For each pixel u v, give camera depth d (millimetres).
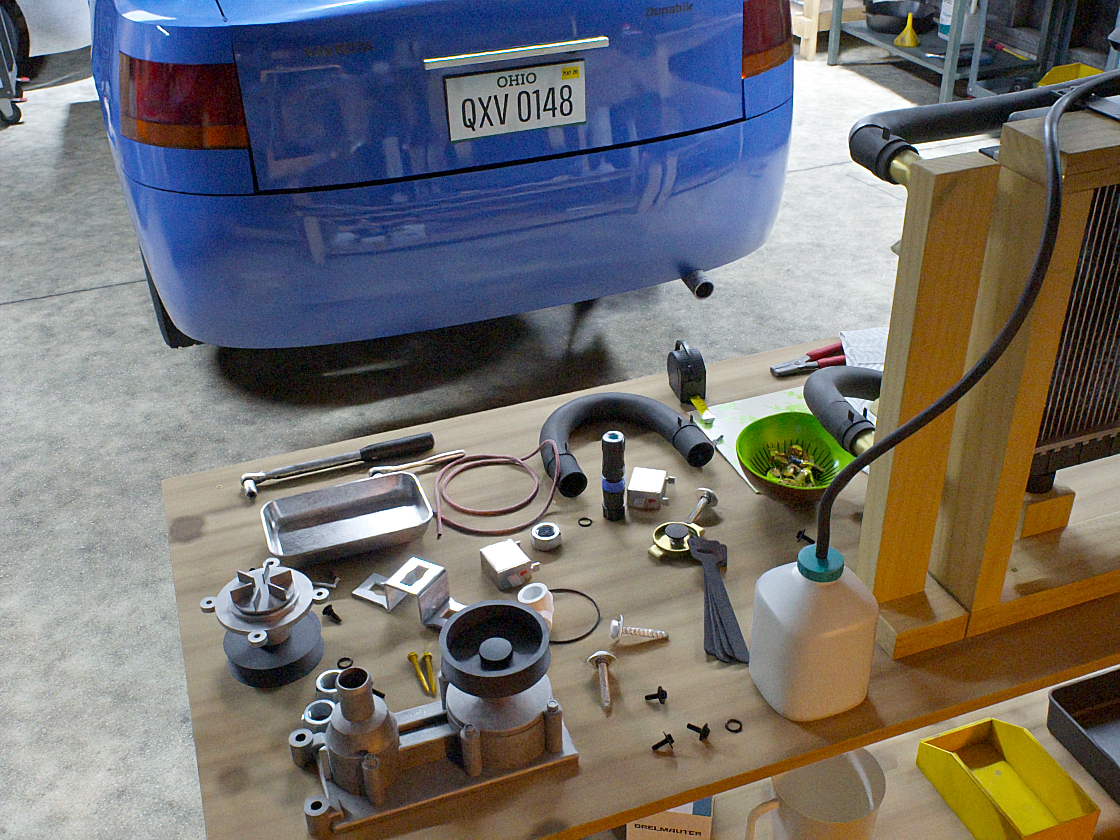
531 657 1119
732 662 1298
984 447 1213
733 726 1220
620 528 1505
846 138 5023
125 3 2475
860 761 1717
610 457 1464
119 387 3428
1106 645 1304
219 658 1327
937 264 1094
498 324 3689
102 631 2549
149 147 2456
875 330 1893
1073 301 1267
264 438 3176
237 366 3512
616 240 2734
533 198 2596
